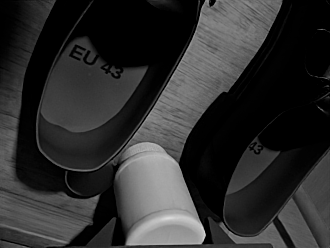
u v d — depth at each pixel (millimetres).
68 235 325
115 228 271
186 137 357
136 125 251
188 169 352
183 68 326
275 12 331
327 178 817
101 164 243
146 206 266
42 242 310
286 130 354
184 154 364
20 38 278
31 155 318
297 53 298
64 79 273
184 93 337
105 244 247
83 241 330
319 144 324
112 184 354
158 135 347
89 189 326
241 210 343
